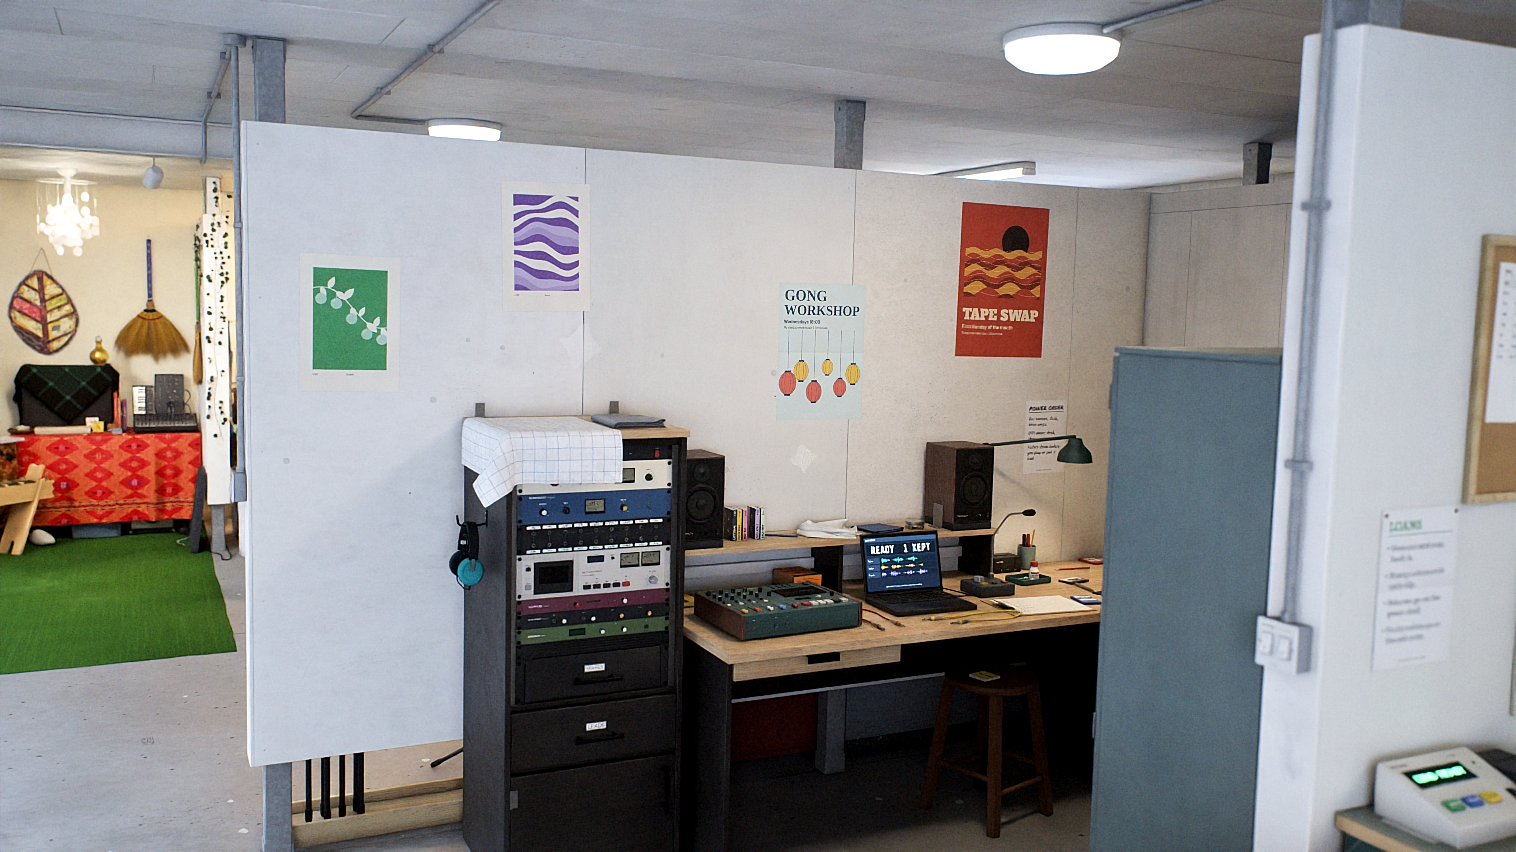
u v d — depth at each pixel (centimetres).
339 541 389.6
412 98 478.4
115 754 483.0
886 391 472.1
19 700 543.4
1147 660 260.7
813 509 463.0
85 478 883.3
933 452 473.6
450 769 474.4
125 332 937.5
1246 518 236.5
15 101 516.0
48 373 898.1
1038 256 497.2
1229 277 481.9
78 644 628.2
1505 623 244.5
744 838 419.5
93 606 703.1
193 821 423.8
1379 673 229.8
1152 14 309.5
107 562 815.6
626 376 425.9
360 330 386.4
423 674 405.0
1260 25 324.9
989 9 313.1
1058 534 514.9
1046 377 504.6
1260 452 233.3
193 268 957.0
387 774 468.2
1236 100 439.7
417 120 534.8
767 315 447.2
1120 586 267.4
